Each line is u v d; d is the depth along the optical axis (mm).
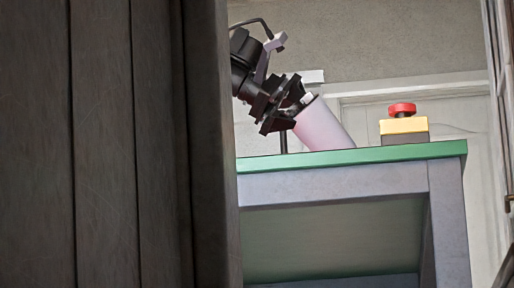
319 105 2383
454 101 6053
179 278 641
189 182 662
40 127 384
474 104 6037
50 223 387
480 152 5988
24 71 371
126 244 507
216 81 671
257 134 5976
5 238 337
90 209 446
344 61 6052
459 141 1713
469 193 5952
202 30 676
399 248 2564
